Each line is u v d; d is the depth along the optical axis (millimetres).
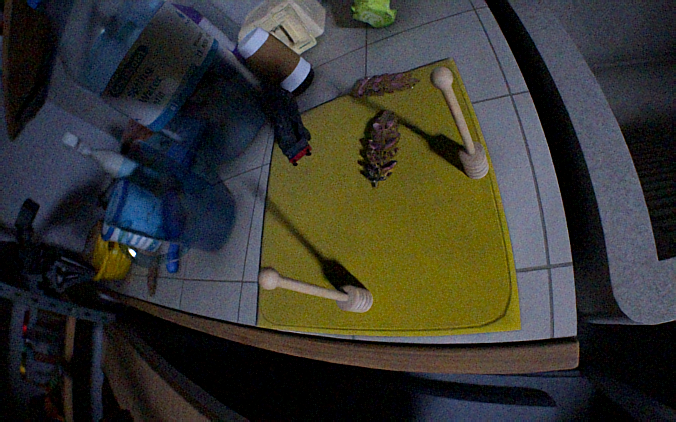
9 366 455
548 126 278
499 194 200
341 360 224
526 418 544
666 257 121
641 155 268
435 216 224
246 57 333
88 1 392
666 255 122
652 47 288
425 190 237
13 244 263
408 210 239
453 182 225
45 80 584
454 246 208
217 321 327
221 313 328
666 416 156
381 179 256
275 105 334
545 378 627
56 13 391
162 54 270
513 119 212
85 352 746
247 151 414
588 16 306
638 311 116
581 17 314
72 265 333
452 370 176
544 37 212
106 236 410
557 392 588
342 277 252
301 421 1123
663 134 289
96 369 764
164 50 270
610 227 145
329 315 246
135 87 273
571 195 232
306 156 333
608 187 152
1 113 520
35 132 663
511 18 276
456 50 268
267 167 370
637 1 228
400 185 252
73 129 812
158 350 720
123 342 415
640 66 330
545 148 189
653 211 168
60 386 471
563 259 160
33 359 500
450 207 220
